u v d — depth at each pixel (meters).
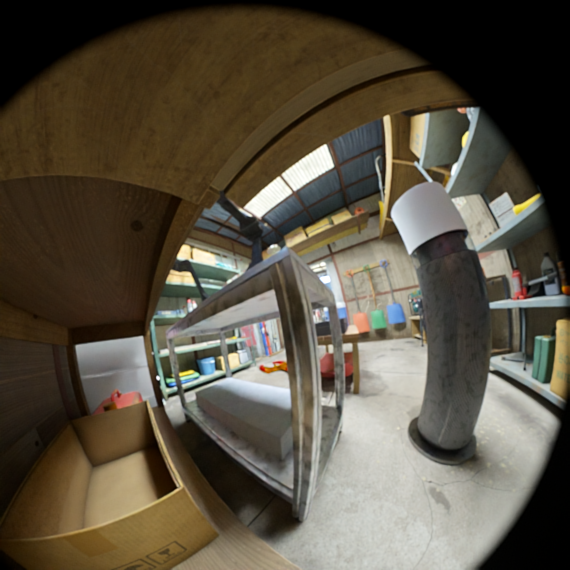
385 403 0.499
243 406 0.529
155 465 0.277
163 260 0.165
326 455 0.281
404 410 0.376
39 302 0.153
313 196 1.661
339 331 0.455
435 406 0.167
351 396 0.709
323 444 0.319
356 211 1.312
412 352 0.910
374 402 0.554
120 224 0.124
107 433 0.272
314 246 2.355
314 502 0.210
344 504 0.166
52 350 0.304
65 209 0.053
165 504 0.081
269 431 0.345
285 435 0.324
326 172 1.085
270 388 0.667
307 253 2.770
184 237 0.202
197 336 2.027
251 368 2.095
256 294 0.212
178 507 0.089
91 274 0.192
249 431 0.405
